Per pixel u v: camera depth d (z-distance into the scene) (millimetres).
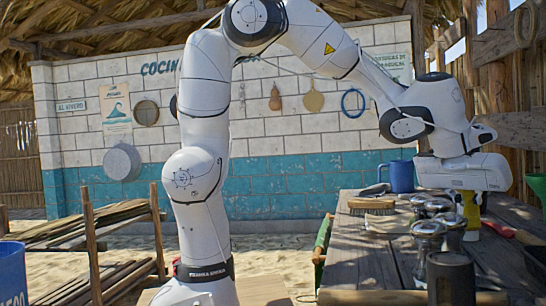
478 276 660
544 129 1066
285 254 3426
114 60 4486
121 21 5574
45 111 4566
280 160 4139
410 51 3778
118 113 4517
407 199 1371
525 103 1514
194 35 783
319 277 1254
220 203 792
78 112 4640
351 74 895
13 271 1824
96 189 4659
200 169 717
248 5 713
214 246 797
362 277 747
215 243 798
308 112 4038
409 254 856
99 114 4579
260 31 725
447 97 771
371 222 1083
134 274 2736
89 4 4905
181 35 6910
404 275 742
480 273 724
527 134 1173
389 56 3821
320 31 779
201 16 4259
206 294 783
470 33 1850
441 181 895
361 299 612
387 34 3814
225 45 794
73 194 4736
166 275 3120
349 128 3958
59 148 4718
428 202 830
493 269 737
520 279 685
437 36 2562
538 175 1035
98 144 4611
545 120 1058
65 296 2517
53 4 4329
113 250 3935
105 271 2951
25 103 6903
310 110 4013
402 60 3798
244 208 4263
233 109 4212
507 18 1267
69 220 2582
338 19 6282
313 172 4076
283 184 4150
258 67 4119
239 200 4269
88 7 4856
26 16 4498
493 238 920
